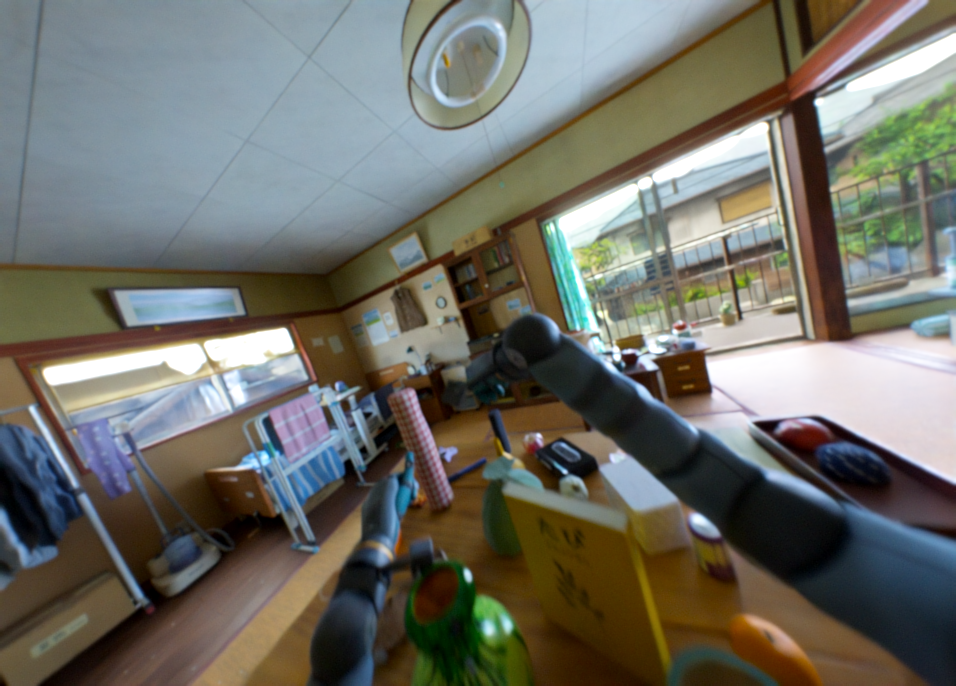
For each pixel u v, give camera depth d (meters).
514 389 2.560
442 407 2.969
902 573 0.138
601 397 0.231
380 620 0.362
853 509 0.175
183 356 2.224
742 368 1.933
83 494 1.497
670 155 1.968
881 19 1.184
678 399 1.827
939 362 1.355
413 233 2.886
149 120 1.124
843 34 1.320
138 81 0.986
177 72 1.000
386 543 0.329
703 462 0.208
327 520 1.850
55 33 0.809
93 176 1.274
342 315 3.813
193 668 1.114
